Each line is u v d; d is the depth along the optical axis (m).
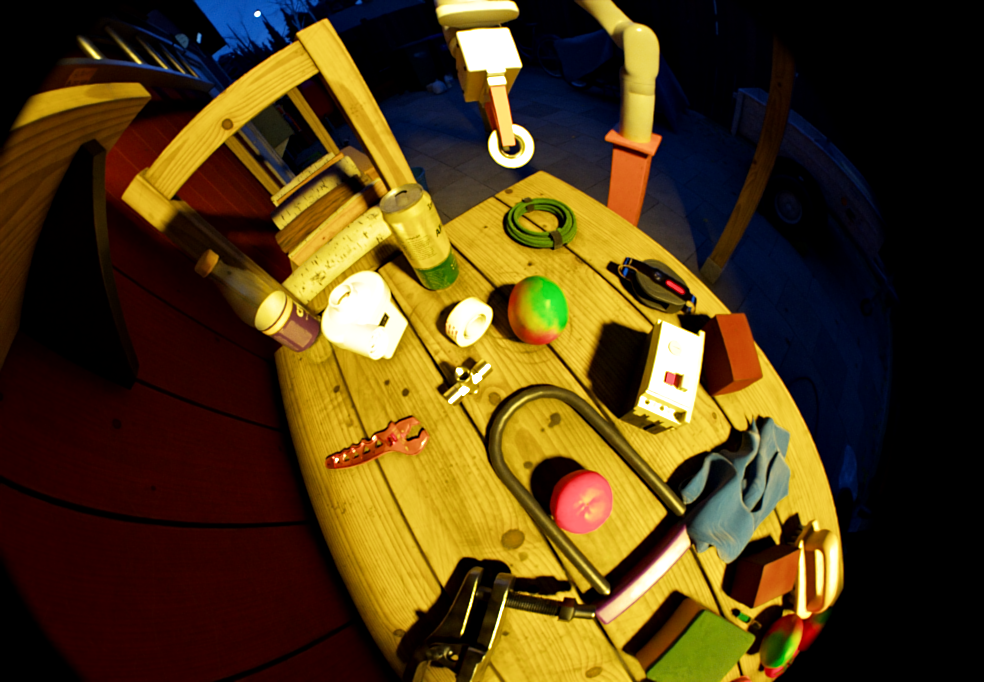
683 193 1.186
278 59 0.182
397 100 3.699
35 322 0.061
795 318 0.633
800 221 0.530
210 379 0.300
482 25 0.164
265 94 0.213
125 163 0.220
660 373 0.179
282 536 0.256
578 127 1.780
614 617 0.144
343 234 0.582
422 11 2.437
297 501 0.319
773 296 0.744
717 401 0.200
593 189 1.441
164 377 0.226
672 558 0.147
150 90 0.293
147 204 0.216
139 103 0.063
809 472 0.094
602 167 1.494
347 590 0.274
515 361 0.307
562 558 0.208
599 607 0.156
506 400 0.293
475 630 0.200
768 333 0.725
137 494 0.131
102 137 0.052
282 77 0.205
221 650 0.097
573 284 0.317
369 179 0.772
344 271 0.605
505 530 0.240
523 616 0.193
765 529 0.111
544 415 0.273
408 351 0.361
